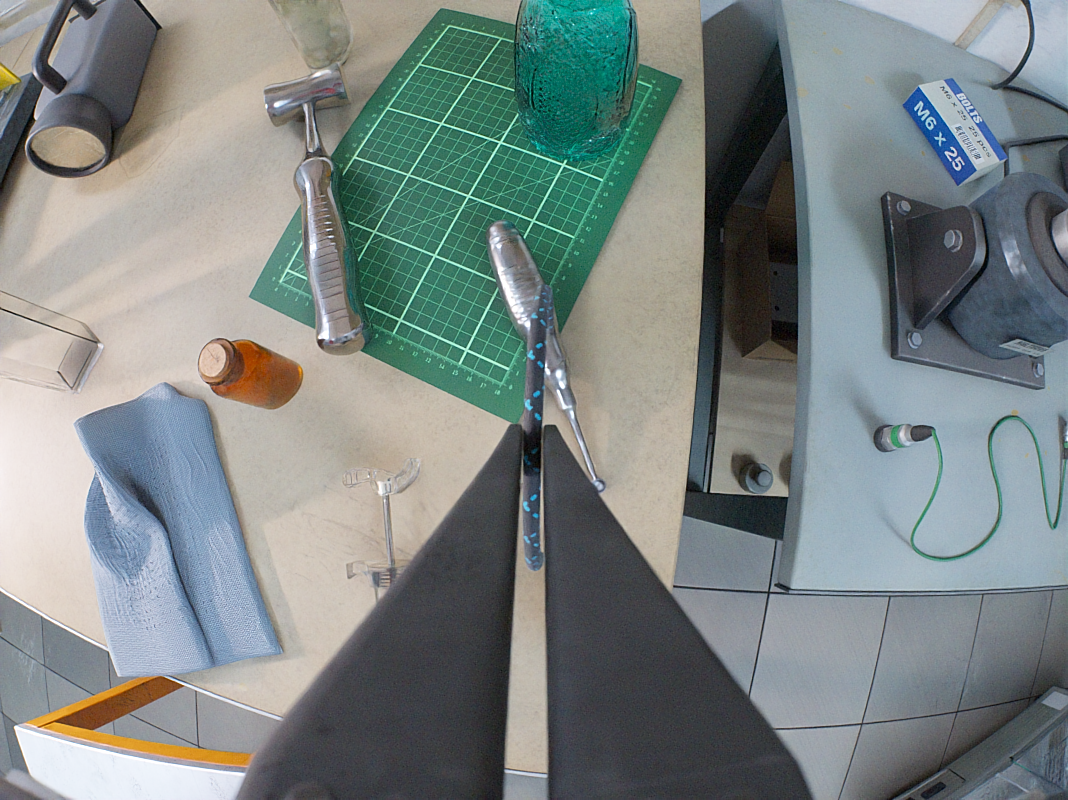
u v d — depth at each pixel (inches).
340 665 2.33
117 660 13.25
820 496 14.82
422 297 14.30
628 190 14.46
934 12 16.01
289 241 14.73
